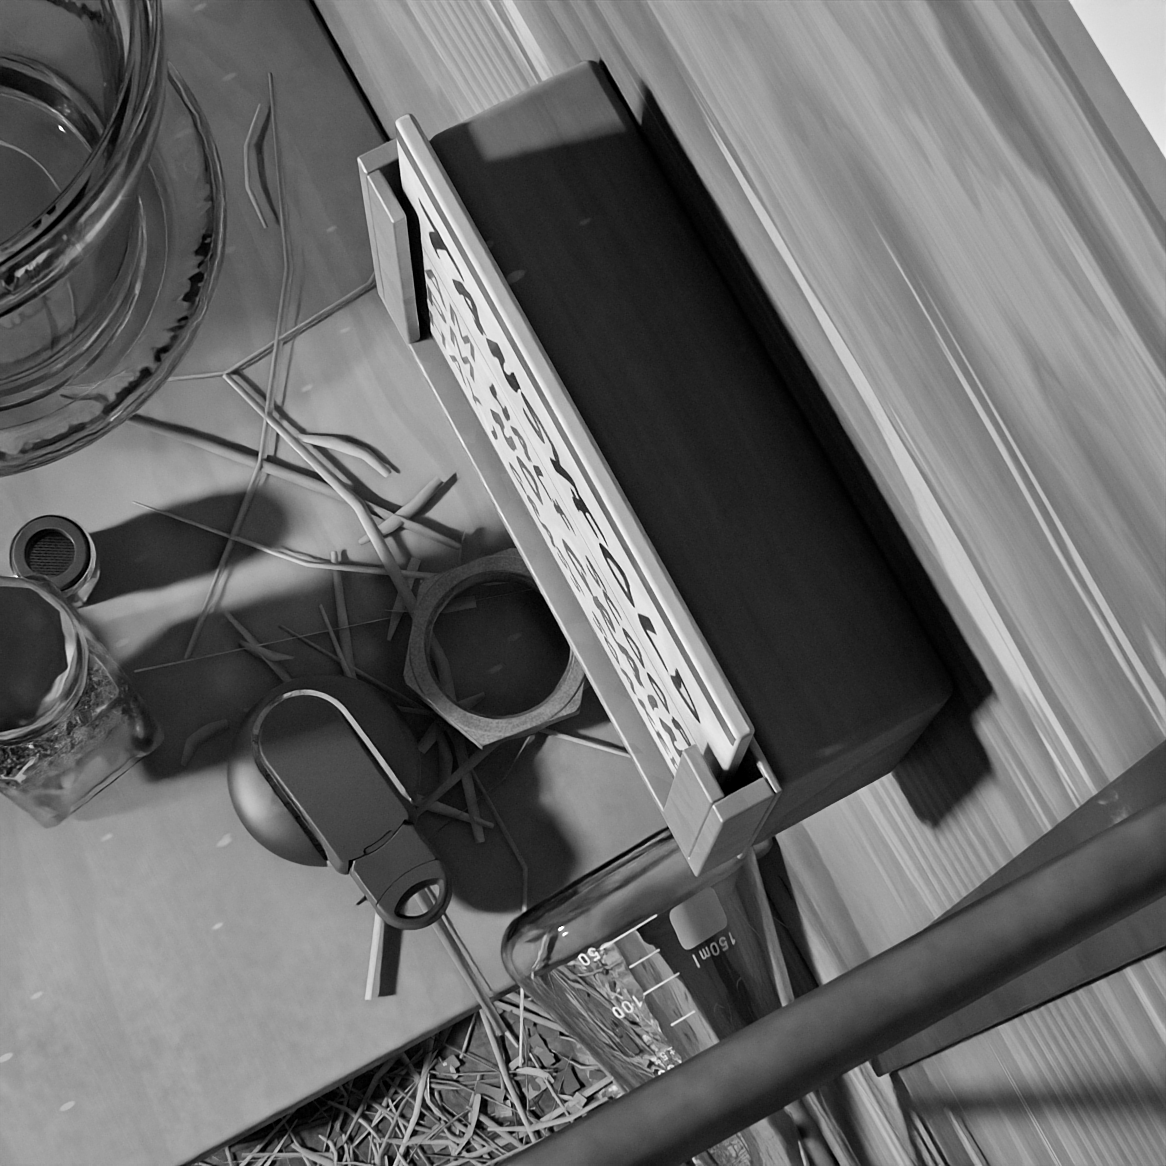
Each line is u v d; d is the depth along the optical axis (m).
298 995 0.800
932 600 0.507
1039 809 0.507
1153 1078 0.525
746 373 0.529
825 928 0.809
